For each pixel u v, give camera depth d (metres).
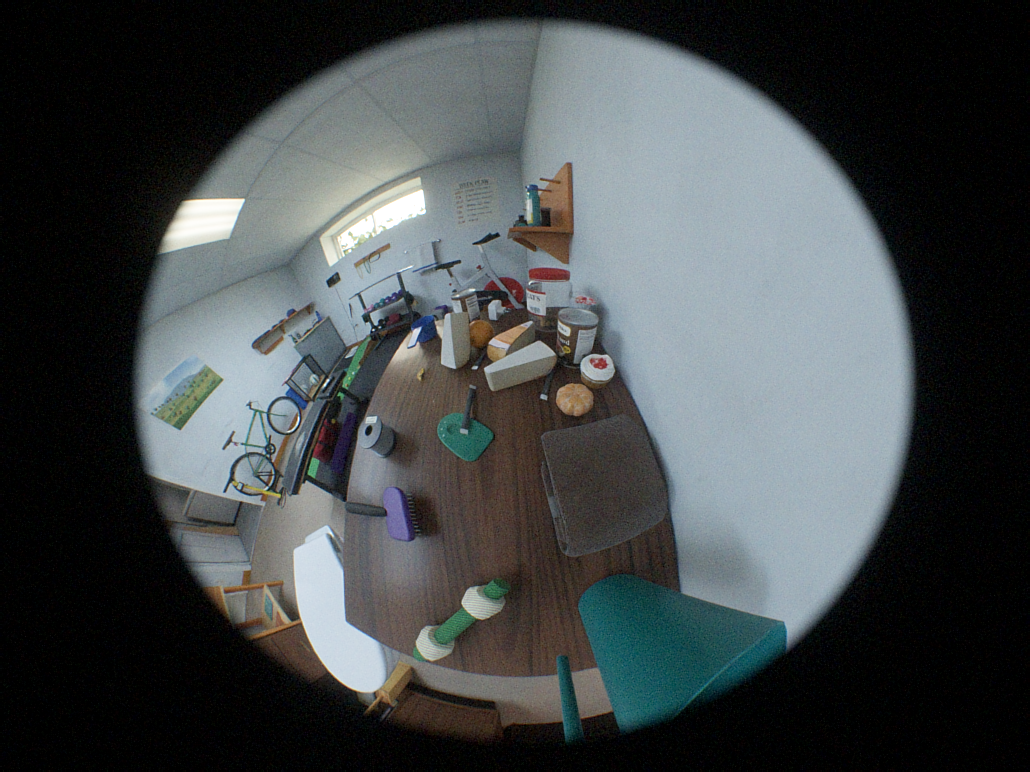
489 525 0.164
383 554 0.088
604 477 0.173
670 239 0.104
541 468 0.214
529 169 0.444
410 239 1.118
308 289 0.851
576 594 0.069
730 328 0.076
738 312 0.060
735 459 0.065
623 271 0.250
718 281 0.070
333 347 1.641
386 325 1.710
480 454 0.243
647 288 0.204
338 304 1.362
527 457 0.240
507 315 0.535
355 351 1.894
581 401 0.255
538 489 0.204
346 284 1.197
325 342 1.428
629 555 0.102
